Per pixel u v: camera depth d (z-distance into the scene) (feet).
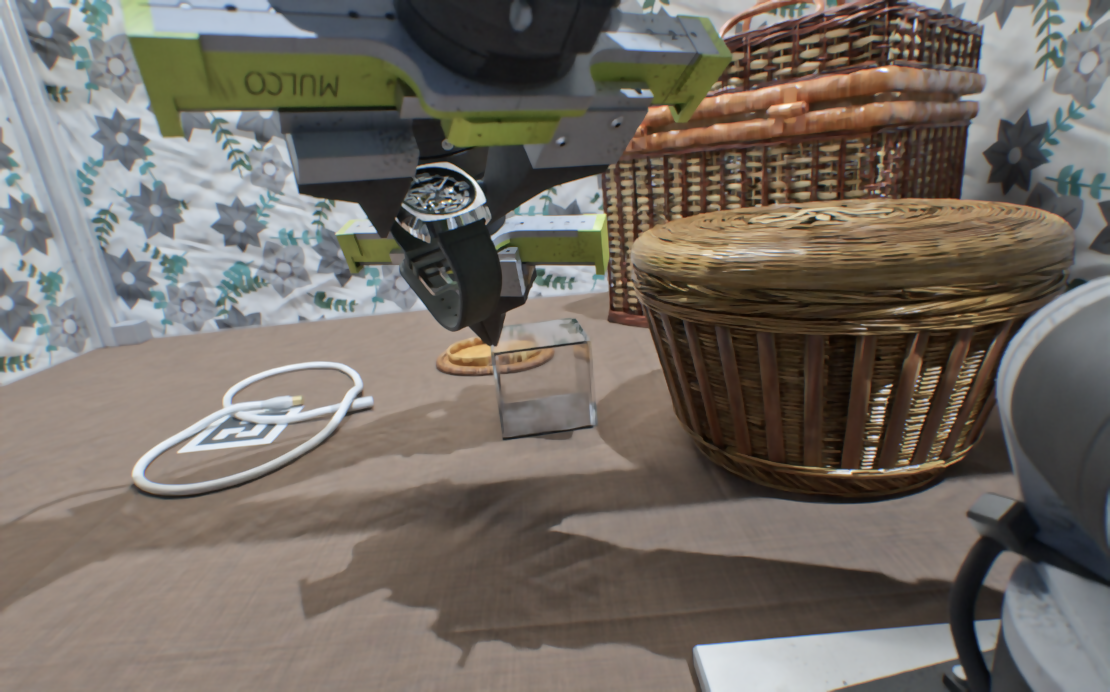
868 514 1.079
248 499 1.373
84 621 1.014
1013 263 0.865
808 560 0.978
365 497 1.330
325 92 0.531
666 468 1.318
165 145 2.911
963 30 1.841
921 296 0.866
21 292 2.725
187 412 2.001
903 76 1.544
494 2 0.432
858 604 0.873
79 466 1.655
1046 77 1.916
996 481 1.135
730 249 1.004
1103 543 0.333
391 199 0.680
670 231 1.240
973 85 1.940
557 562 1.043
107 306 3.083
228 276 3.131
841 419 1.015
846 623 0.841
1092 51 1.751
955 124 1.955
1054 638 0.427
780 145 1.784
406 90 0.535
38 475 1.625
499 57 0.491
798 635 0.830
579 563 1.034
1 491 1.551
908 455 1.047
